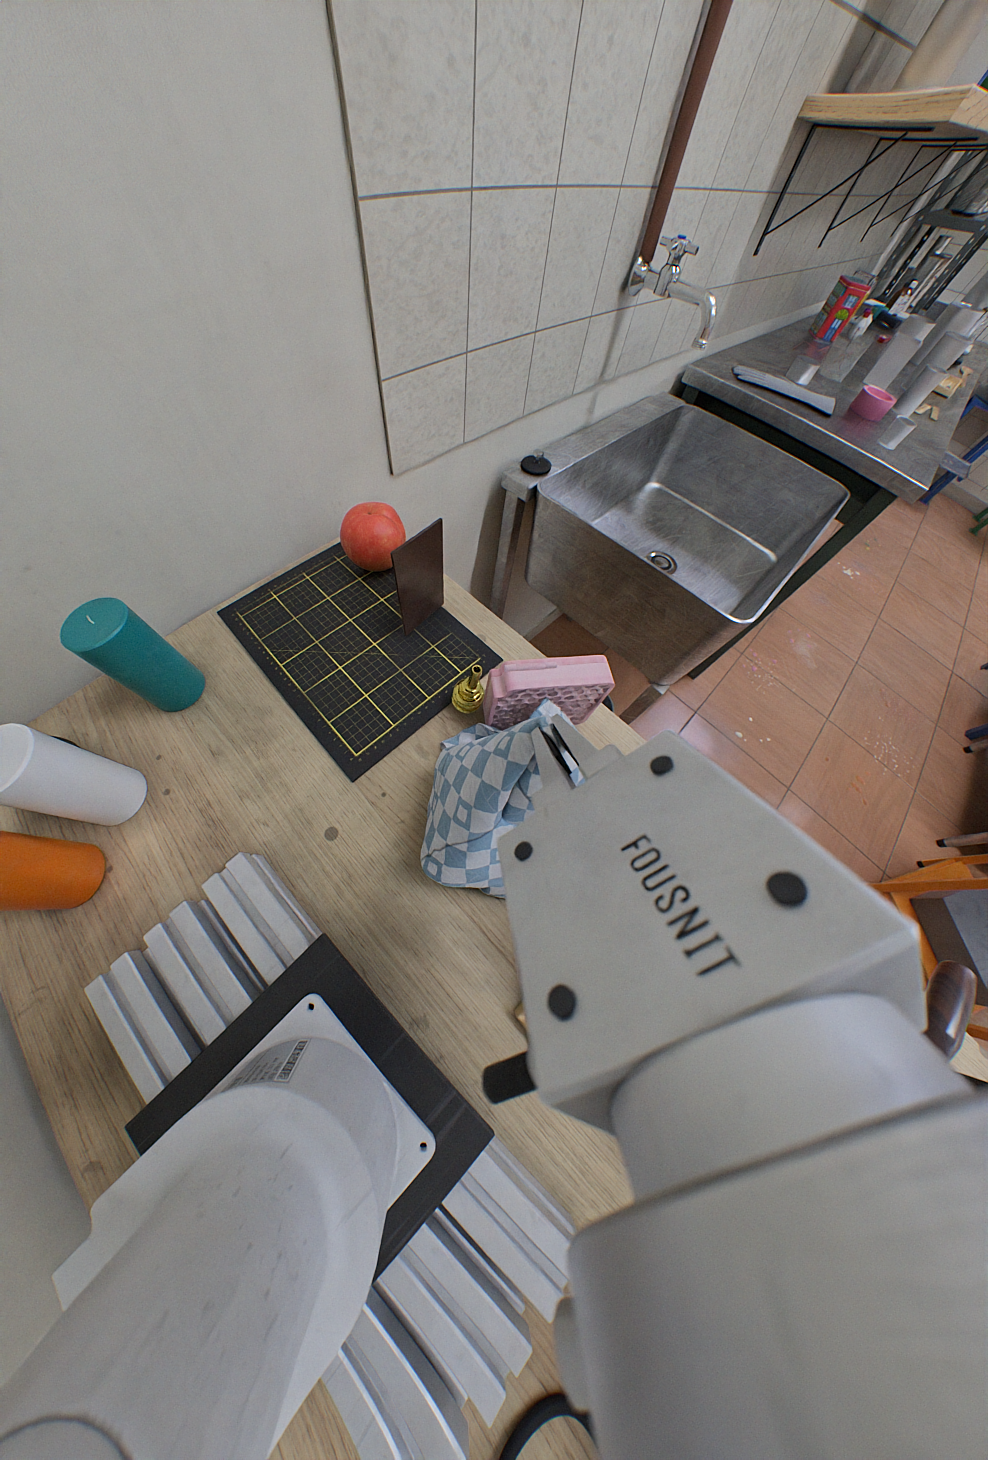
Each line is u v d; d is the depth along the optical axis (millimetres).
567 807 109
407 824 339
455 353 450
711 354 917
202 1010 239
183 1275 91
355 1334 169
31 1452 63
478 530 774
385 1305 183
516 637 436
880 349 1061
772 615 1663
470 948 297
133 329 254
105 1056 252
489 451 630
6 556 292
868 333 1139
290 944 260
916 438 755
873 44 520
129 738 368
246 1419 77
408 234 322
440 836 257
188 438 333
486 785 219
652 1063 50
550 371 581
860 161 720
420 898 312
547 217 390
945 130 527
